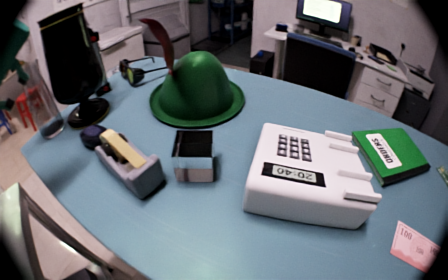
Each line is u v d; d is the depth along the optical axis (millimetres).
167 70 672
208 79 427
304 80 1223
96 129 412
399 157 369
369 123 478
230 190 344
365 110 522
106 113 500
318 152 343
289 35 1111
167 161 388
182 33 1892
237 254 266
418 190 315
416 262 206
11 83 2298
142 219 302
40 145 417
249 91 566
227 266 253
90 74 404
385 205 303
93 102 501
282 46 2075
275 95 554
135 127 460
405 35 1392
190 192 341
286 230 290
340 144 353
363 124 474
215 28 3708
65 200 312
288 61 1206
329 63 1044
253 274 244
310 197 253
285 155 320
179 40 1900
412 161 358
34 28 1027
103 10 1605
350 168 303
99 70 436
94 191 333
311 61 1110
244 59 3006
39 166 366
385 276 208
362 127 465
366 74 1421
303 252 262
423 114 1441
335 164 312
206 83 429
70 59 348
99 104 508
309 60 1114
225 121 472
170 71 426
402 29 1374
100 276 808
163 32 272
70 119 469
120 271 970
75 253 999
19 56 1983
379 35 1581
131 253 260
